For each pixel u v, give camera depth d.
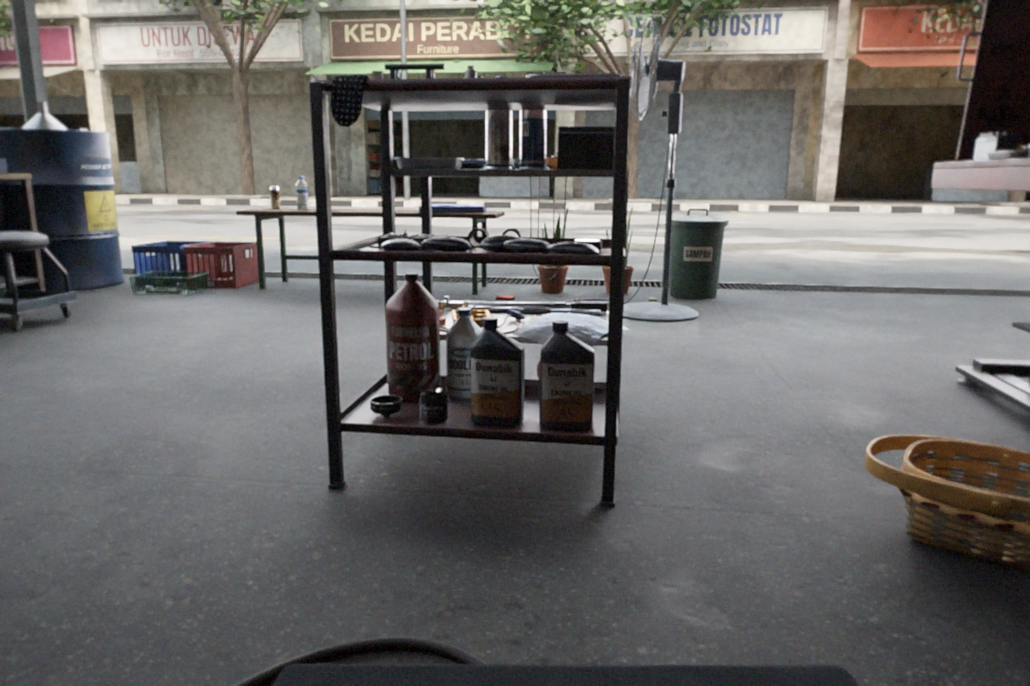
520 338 1.882
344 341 2.905
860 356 2.710
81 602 1.118
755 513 1.430
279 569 1.215
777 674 0.349
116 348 2.764
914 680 0.955
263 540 1.312
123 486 1.536
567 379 1.511
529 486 1.549
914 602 1.132
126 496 1.489
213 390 2.229
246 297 3.948
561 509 1.442
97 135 4.155
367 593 1.147
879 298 4.045
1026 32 2.334
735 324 3.294
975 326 3.283
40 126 4.135
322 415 2.002
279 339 2.934
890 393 2.242
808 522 1.394
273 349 2.763
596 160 1.803
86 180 4.110
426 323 1.693
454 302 2.259
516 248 1.531
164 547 1.285
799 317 3.472
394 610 1.102
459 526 1.369
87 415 1.990
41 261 4.065
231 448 1.755
